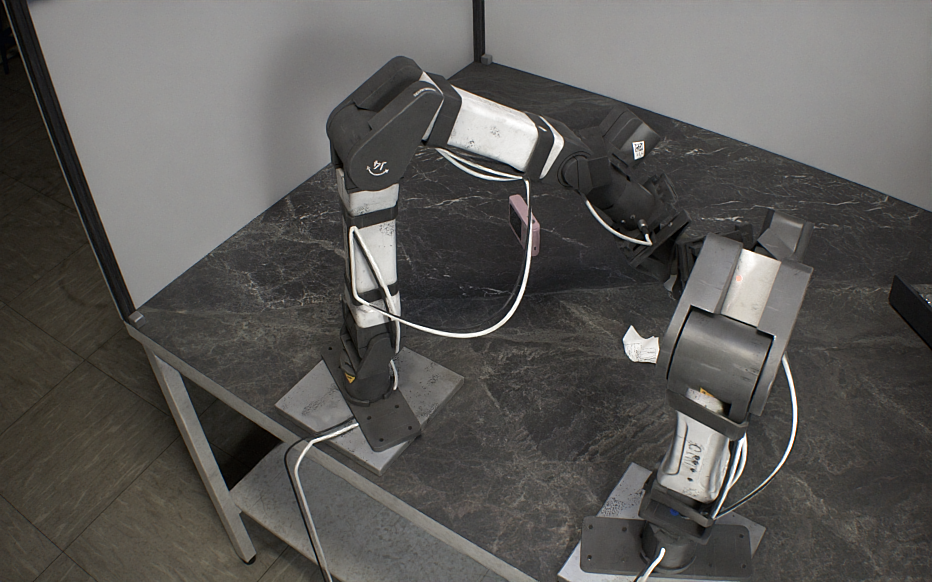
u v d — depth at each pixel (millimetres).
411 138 807
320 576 1721
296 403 1079
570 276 1267
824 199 1401
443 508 971
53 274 2494
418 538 1535
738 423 620
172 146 1181
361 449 1021
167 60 1108
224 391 1126
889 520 921
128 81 1065
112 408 2080
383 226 892
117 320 2327
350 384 1042
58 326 2316
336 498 1606
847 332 1158
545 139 893
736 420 618
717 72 1484
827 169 1460
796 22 1328
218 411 2068
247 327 1207
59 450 1977
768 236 854
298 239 1356
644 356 1123
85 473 1924
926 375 1089
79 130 1028
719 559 876
